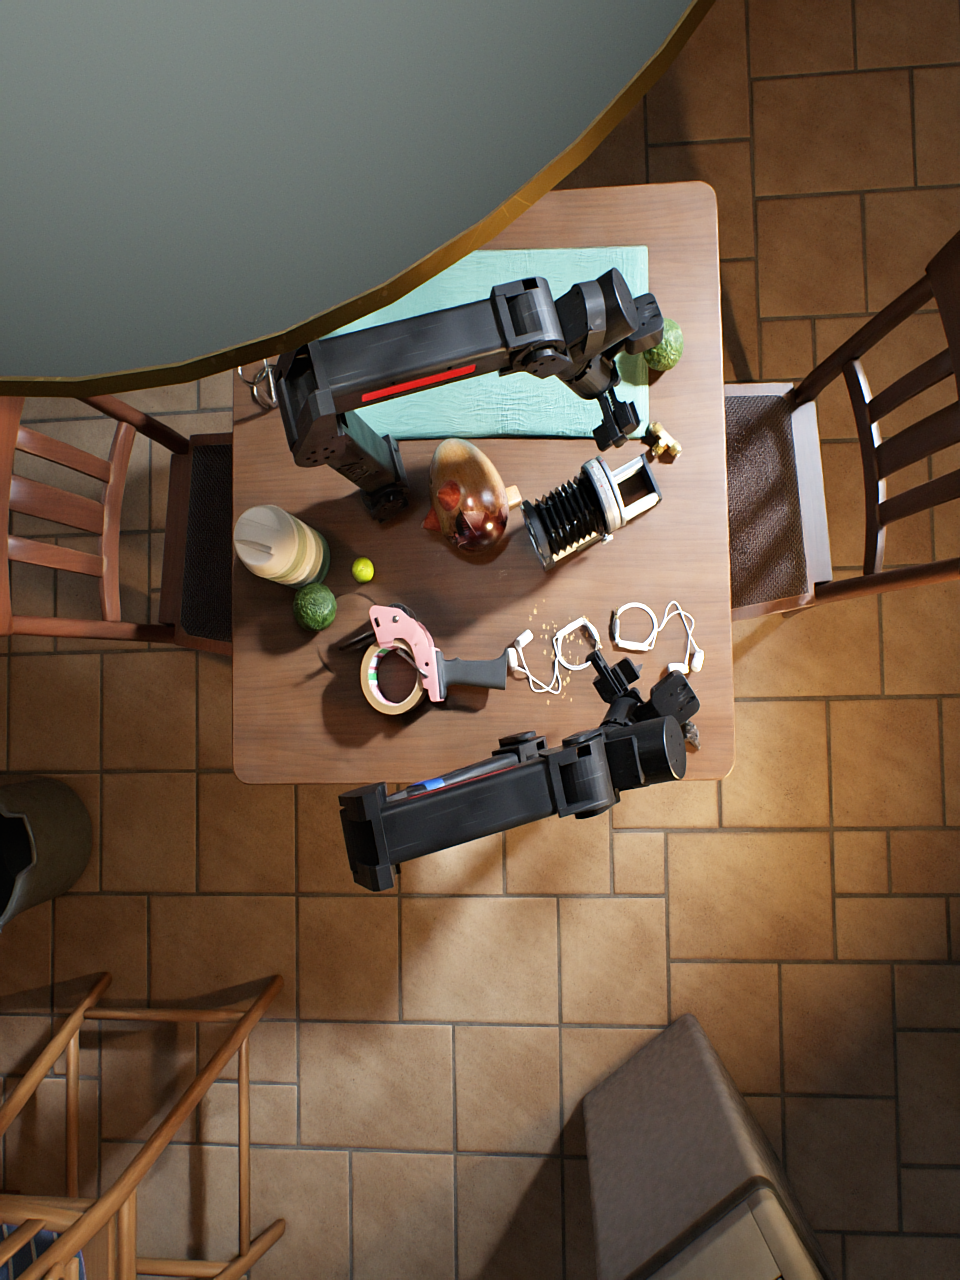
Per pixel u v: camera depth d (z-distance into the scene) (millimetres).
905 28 1818
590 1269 1766
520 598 1096
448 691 1100
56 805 1813
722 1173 1230
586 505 961
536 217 1117
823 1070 1738
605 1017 1786
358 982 1841
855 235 1809
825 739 1768
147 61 129
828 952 1748
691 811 1788
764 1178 1161
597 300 737
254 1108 1851
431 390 1112
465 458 1011
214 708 1901
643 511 1085
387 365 687
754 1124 1577
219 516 1427
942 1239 1700
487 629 1098
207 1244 1848
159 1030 1880
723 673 1066
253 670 1127
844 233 1811
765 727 1781
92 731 1927
